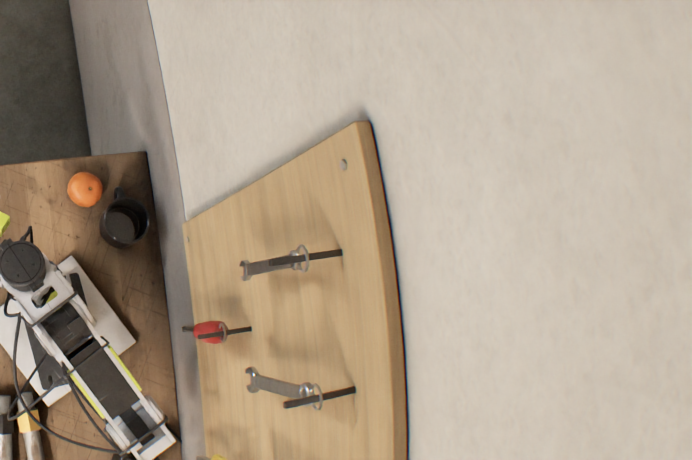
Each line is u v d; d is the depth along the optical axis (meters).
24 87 2.258
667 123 0.165
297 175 0.577
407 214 0.421
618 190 0.205
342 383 0.511
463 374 0.355
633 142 0.190
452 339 0.369
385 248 0.441
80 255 1.302
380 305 0.440
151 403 0.921
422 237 0.403
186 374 1.177
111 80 1.642
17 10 2.296
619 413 0.202
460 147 0.344
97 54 1.811
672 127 0.162
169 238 1.220
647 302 0.187
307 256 0.497
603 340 0.219
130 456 1.245
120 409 0.916
